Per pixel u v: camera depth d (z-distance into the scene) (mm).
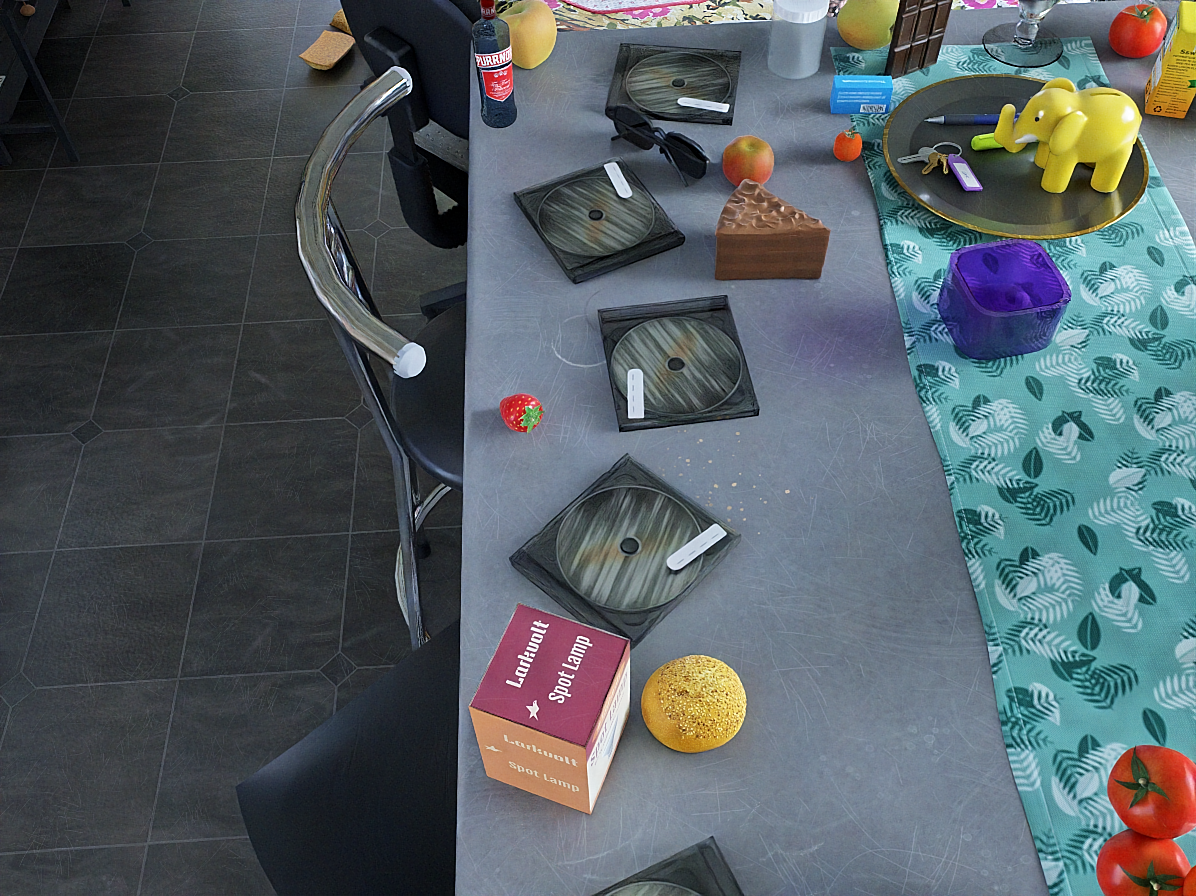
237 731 1806
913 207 1162
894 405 1007
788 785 802
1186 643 861
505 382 1034
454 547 2004
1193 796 679
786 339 1058
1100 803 789
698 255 1128
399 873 1080
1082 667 851
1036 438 980
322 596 1951
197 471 2118
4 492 2100
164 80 2859
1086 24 1348
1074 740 817
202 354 2296
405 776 1149
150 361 2288
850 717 832
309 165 1186
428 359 1417
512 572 912
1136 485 948
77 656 1893
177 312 2369
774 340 1057
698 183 1194
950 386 1018
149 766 1775
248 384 2245
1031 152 1201
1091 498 942
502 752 759
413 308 2361
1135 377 1019
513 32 1270
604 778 806
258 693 1844
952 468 963
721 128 1248
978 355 1039
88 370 2277
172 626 1923
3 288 2423
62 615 1941
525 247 1141
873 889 758
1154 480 951
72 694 1852
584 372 1039
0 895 1663
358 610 1932
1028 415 996
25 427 2192
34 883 1672
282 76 2859
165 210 2563
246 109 2781
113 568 1995
